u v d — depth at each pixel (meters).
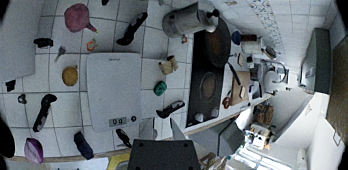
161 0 0.410
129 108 0.390
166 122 0.514
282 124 4.118
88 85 0.303
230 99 0.790
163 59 0.461
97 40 0.313
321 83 0.327
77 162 1.002
